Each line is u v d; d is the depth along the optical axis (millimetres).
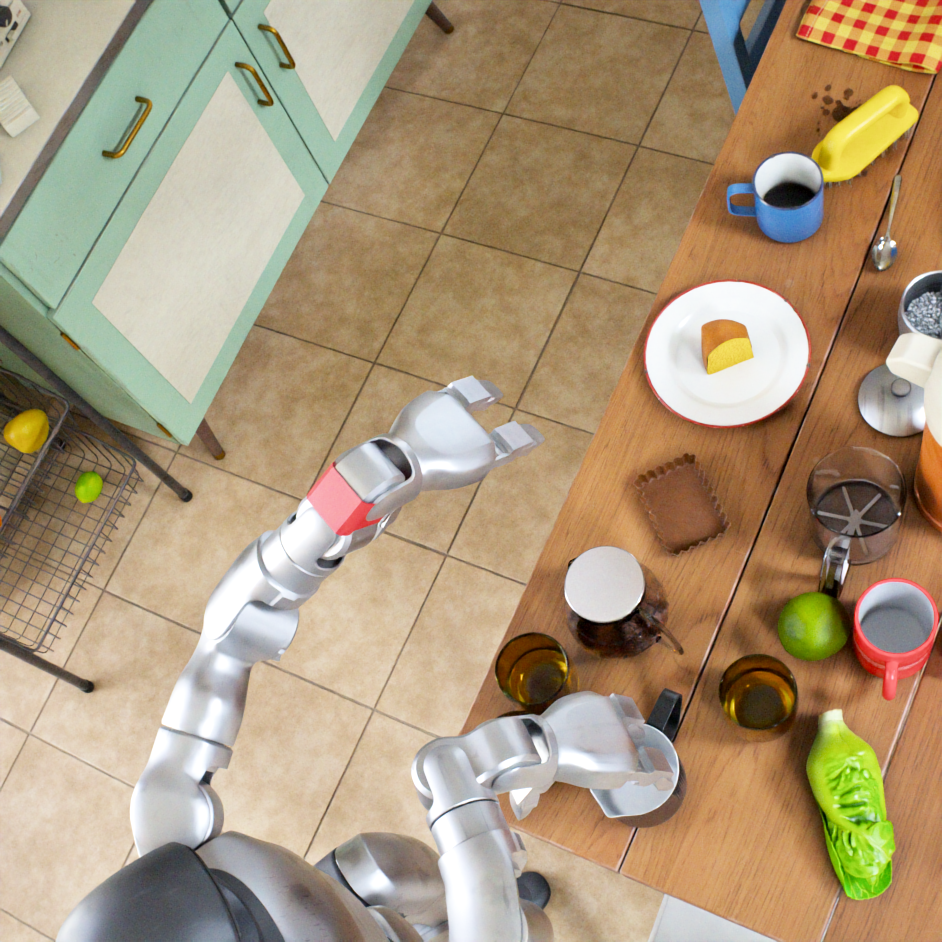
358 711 2313
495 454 1152
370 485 1064
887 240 1550
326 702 2333
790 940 1296
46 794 2393
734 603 1440
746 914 1316
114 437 2286
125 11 1883
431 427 1130
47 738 2436
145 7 1910
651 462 1525
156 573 2511
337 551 1096
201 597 2469
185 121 2094
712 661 1422
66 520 2452
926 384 1225
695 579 1461
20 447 2191
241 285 2382
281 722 2339
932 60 1616
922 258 1540
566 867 2129
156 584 2502
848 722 1363
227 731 1154
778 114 1661
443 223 2656
